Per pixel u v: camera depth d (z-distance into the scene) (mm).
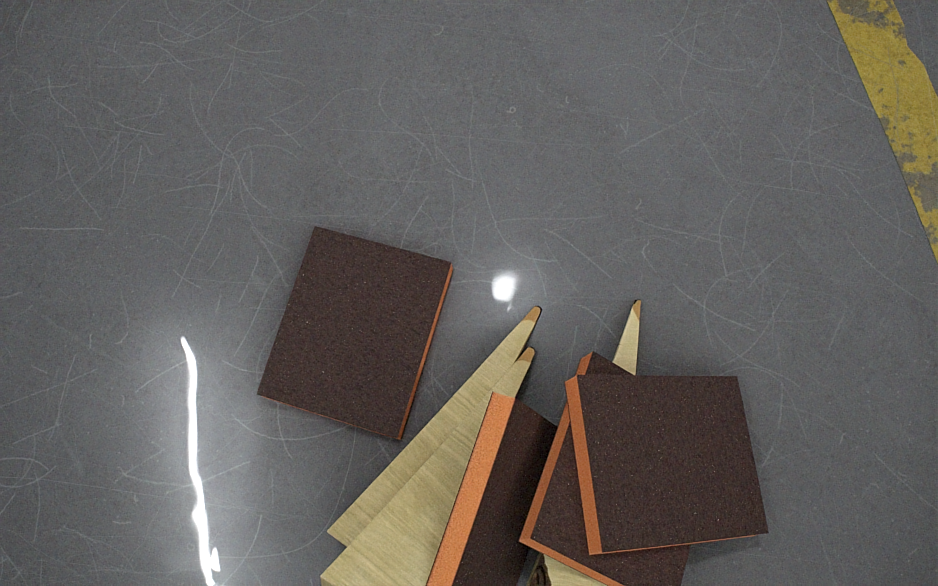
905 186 542
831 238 537
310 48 610
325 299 539
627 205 555
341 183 577
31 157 606
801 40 580
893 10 580
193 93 608
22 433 546
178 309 561
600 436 445
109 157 600
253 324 554
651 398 469
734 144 561
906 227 534
